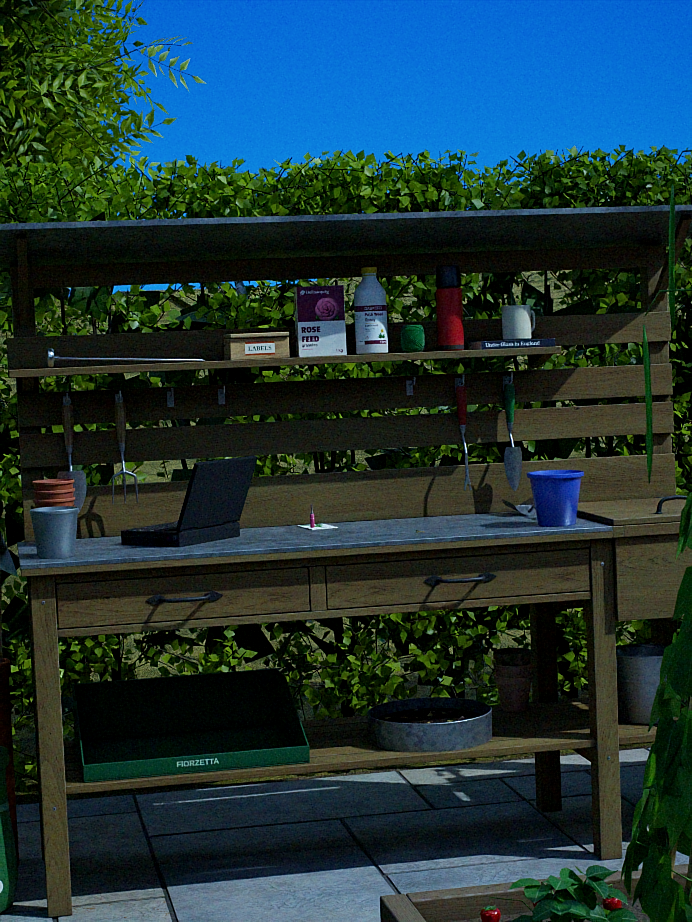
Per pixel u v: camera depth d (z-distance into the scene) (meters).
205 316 5.627
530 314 4.857
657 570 4.562
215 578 4.359
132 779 4.365
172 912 4.340
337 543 4.394
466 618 6.242
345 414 5.707
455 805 5.203
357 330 4.781
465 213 4.662
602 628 4.561
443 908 2.941
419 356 4.752
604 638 4.564
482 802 5.224
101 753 4.644
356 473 4.900
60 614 4.289
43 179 5.834
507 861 4.637
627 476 5.057
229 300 5.563
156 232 4.565
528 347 4.818
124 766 4.367
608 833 4.597
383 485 4.917
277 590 4.391
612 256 5.031
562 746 4.569
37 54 39.408
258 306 5.592
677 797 2.183
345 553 4.384
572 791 5.306
